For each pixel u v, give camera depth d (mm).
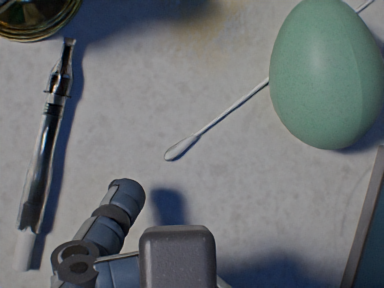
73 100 340
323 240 369
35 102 336
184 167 352
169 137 350
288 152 363
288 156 363
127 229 292
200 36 351
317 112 311
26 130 336
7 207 335
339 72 303
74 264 242
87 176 343
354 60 304
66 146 340
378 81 313
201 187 355
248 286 362
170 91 349
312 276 369
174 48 349
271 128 361
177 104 350
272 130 361
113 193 301
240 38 355
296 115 318
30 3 317
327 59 304
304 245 367
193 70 351
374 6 370
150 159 349
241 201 359
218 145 355
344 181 370
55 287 234
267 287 364
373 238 360
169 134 350
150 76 347
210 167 355
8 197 335
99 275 239
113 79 343
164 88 349
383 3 371
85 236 272
